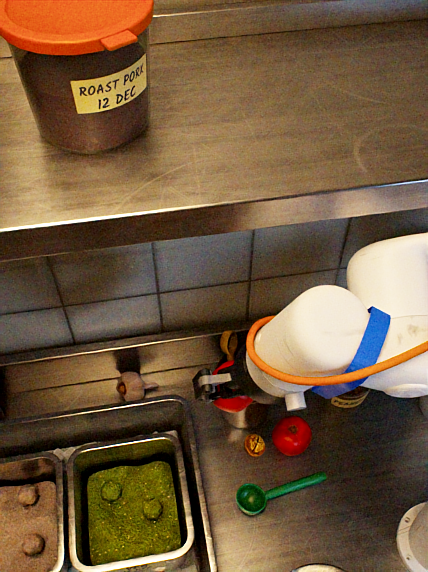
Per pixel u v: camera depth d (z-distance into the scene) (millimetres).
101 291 964
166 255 927
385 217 949
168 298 1007
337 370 504
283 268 1000
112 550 829
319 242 966
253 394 630
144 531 855
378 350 500
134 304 1003
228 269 978
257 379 597
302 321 497
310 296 507
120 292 974
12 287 922
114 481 902
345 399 1046
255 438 995
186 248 923
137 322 1041
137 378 1048
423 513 854
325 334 495
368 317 514
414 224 974
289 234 940
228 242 930
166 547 834
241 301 1048
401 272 534
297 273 1016
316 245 971
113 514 874
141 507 882
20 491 864
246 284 1015
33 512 873
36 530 856
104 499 869
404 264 537
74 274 924
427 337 517
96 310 998
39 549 822
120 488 875
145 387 1079
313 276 1030
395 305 526
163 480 893
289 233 938
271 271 1000
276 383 575
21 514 871
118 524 860
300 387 565
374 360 496
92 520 859
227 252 946
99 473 904
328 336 495
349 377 495
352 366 496
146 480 903
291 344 508
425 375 513
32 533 854
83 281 939
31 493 864
